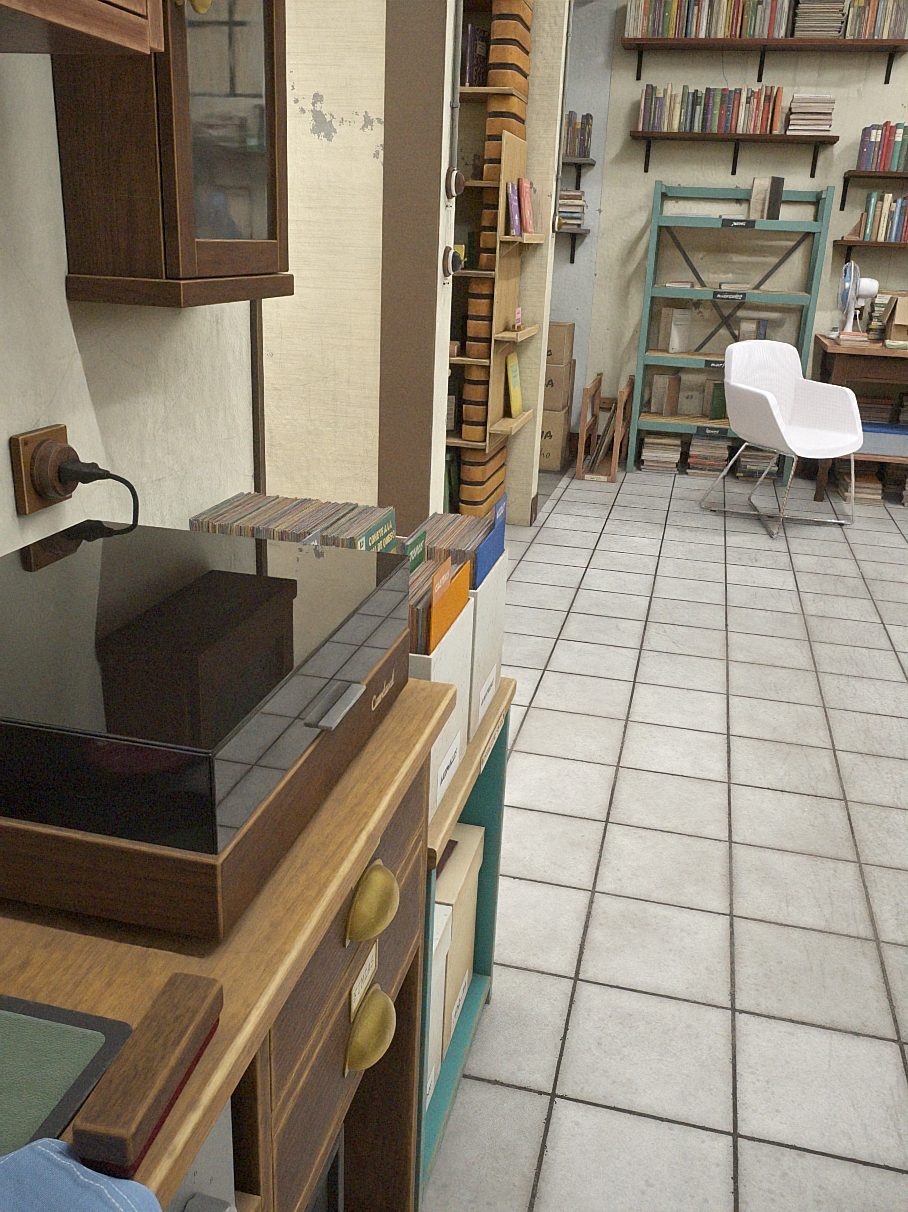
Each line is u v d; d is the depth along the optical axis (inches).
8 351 42.72
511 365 174.94
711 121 220.60
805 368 224.34
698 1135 62.05
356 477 116.69
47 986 25.29
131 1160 19.94
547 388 234.62
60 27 31.24
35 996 24.95
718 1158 60.55
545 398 235.45
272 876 29.98
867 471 233.17
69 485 45.41
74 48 35.00
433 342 106.86
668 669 129.92
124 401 51.77
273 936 27.45
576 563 170.84
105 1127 19.81
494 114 158.49
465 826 66.95
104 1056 23.10
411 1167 50.70
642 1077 66.18
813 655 136.57
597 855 89.88
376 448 115.02
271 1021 25.66
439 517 58.97
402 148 101.36
